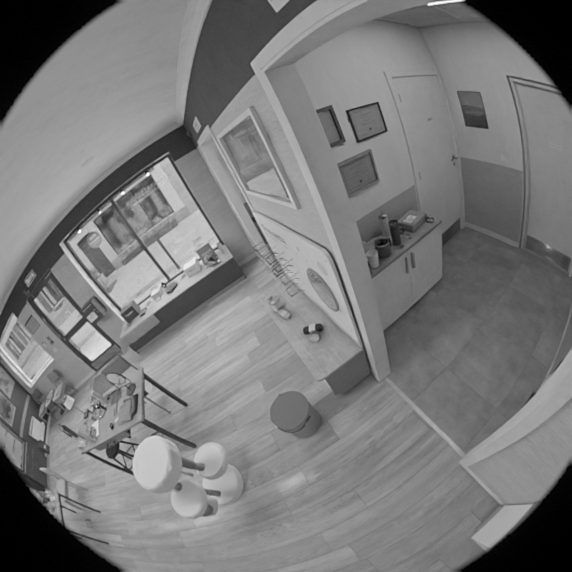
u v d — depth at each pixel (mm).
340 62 1220
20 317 2517
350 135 1533
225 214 3841
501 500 566
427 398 1542
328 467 1458
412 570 483
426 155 1914
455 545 504
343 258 1082
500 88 1016
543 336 1254
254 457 1716
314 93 1287
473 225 2558
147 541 1028
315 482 1395
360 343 1618
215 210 3739
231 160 1736
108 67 532
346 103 1401
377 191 1851
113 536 963
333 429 1688
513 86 846
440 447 1213
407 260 1780
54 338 3103
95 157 1727
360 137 1566
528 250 1910
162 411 2461
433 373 1664
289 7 295
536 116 862
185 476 1708
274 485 1466
